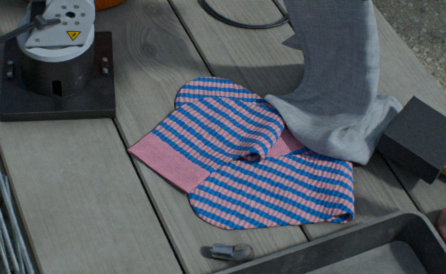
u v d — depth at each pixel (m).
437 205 0.947
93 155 0.952
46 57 0.935
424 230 0.871
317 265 0.862
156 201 0.916
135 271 0.854
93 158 0.949
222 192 0.928
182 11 1.135
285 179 0.945
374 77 0.939
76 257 0.858
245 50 1.093
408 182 0.967
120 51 1.070
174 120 0.991
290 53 1.098
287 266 0.840
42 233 0.874
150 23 1.111
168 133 0.978
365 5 0.896
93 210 0.900
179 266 0.866
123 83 1.032
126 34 1.093
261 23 1.133
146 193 0.936
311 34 0.985
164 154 0.957
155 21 1.115
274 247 0.889
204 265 0.866
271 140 0.963
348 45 0.946
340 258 0.873
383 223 0.867
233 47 1.095
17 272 0.644
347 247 0.866
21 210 0.892
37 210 0.893
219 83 1.042
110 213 0.900
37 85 0.975
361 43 0.924
